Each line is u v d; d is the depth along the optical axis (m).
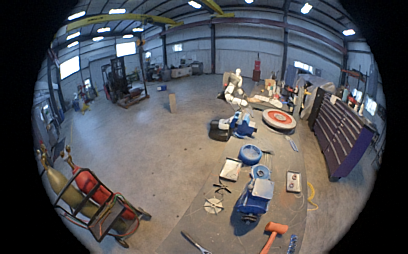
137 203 1.058
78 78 5.563
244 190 0.478
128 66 11.551
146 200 1.133
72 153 1.396
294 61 6.262
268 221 0.376
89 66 6.341
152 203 1.114
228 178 0.634
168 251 0.243
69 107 4.965
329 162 1.167
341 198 0.567
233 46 8.057
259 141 0.946
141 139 2.240
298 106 1.234
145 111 3.440
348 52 2.312
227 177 0.661
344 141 0.864
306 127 2.565
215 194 0.564
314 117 2.216
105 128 2.549
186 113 3.257
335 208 0.507
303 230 0.239
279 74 7.429
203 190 0.588
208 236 0.345
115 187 1.169
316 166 1.412
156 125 2.725
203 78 7.944
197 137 2.347
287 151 0.814
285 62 6.436
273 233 0.288
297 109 1.259
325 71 5.012
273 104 1.630
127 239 0.531
